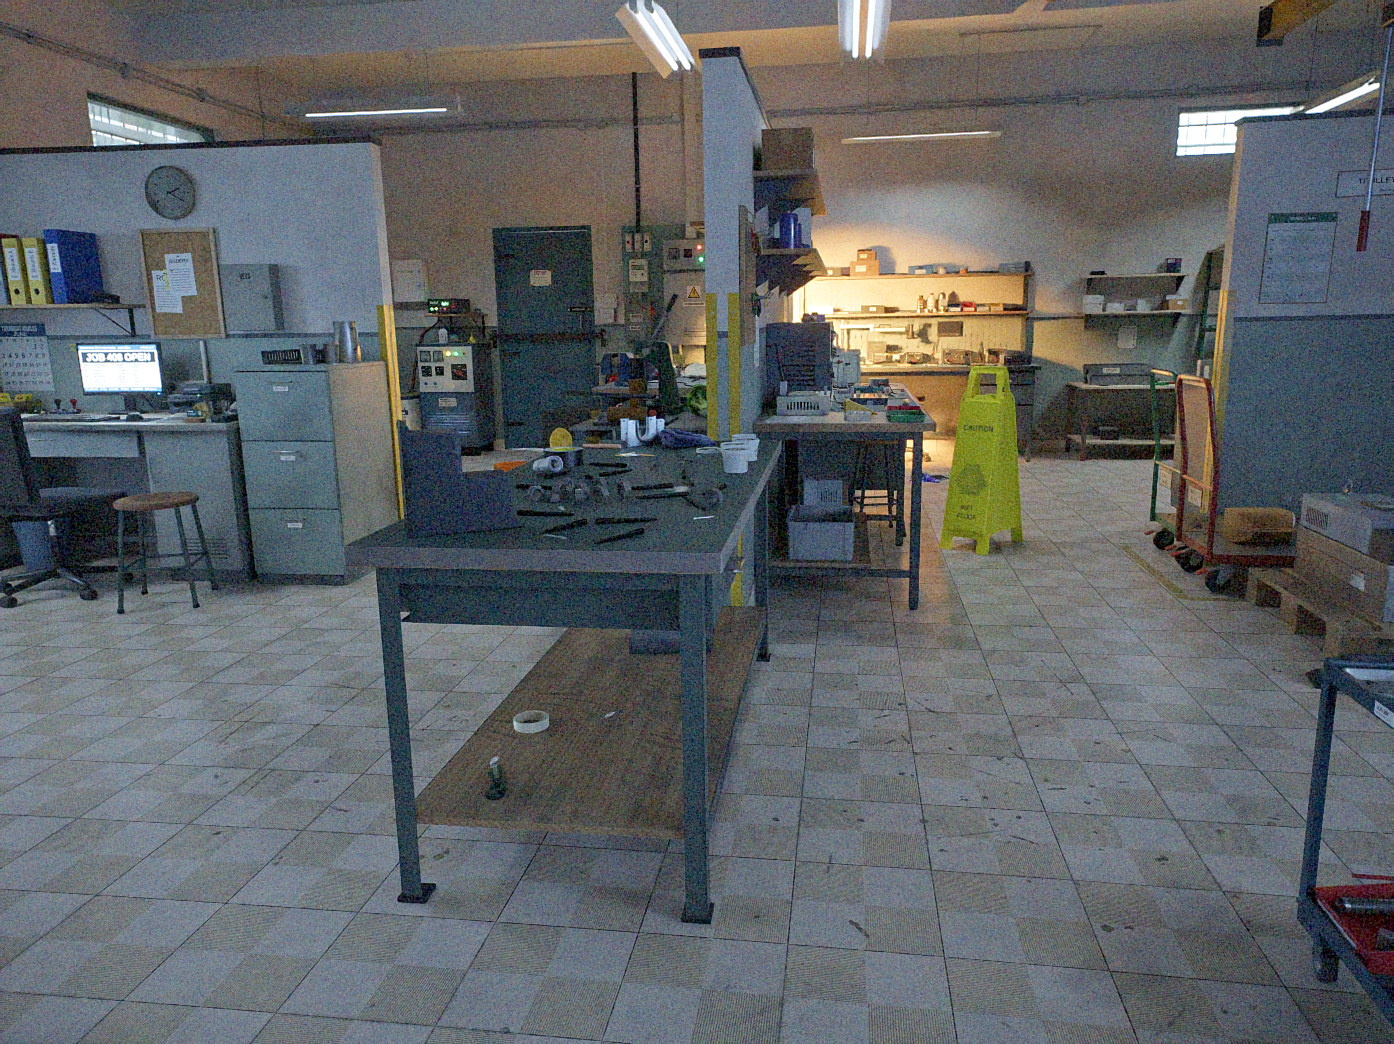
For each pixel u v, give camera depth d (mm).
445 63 8251
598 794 2175
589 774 2271
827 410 4321
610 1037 1718
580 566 1877
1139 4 6032
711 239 3473
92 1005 1833
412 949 1967
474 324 9317
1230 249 4895
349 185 4895
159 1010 1814
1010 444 5144
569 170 8903
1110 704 3127
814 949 1944
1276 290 4878
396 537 2011
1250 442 5039
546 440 8611
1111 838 2337
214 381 5211
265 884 2206
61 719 3156
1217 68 7999
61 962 1958
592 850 2315
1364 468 4987
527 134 8894
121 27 6809
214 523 4680
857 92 8421
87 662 3683
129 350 5072
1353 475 5001
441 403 8999
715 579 1970
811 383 4708
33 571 4638
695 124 8632
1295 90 7937
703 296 8785
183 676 3515
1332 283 4841
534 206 9013
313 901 2137
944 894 2120
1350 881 2158
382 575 1985
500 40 6617
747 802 2530
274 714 3157
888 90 8382
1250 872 2194
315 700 3267
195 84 7560
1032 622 3959
